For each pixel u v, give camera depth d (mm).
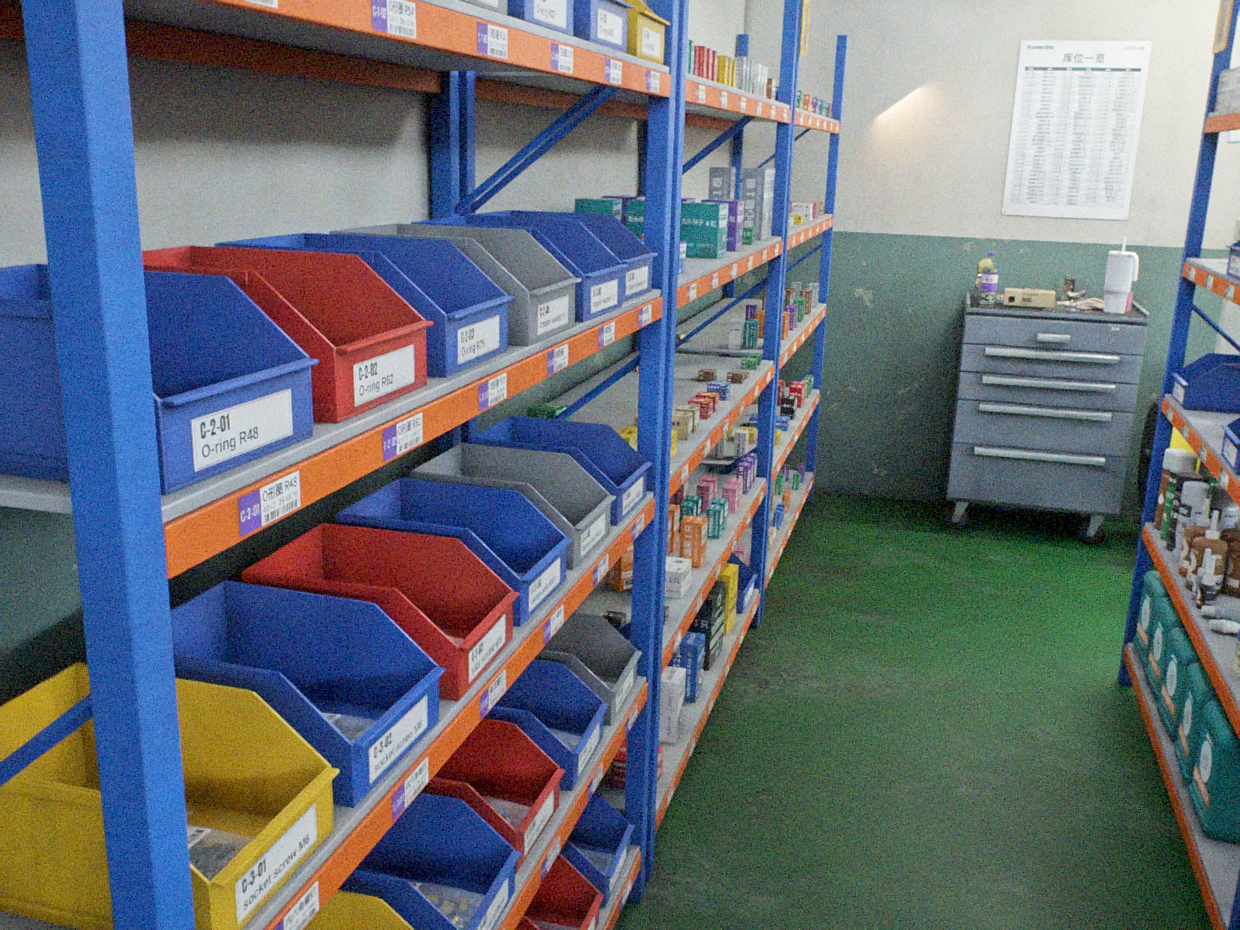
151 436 763
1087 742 3189
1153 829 2782
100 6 681
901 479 5374
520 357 1434
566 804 1850
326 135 1817
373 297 1201
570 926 2146
